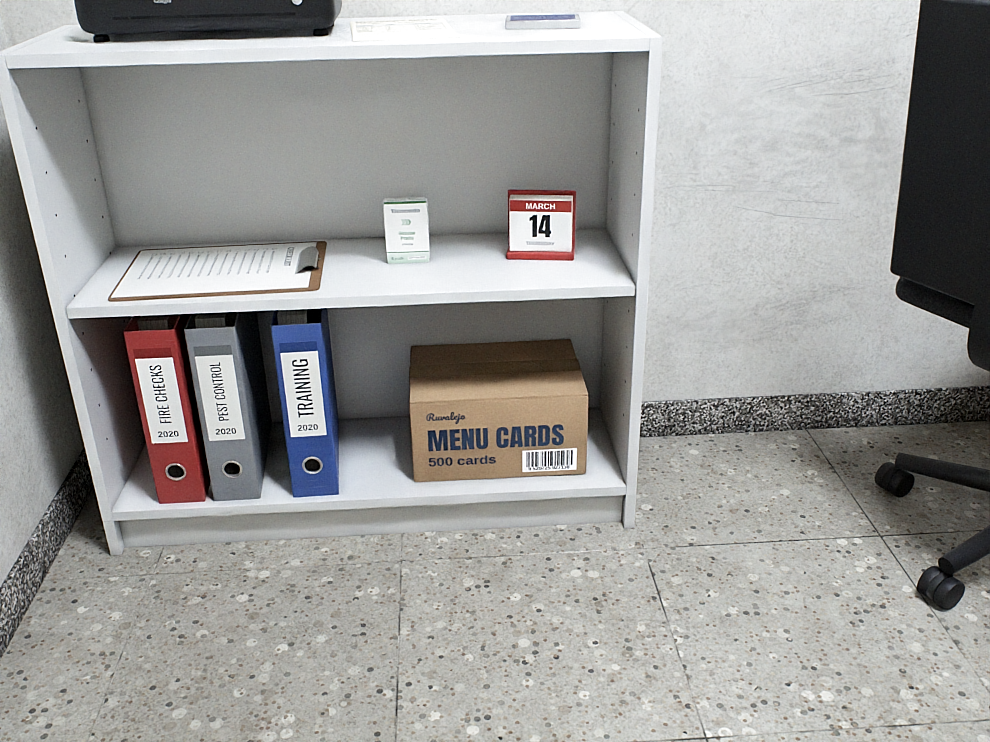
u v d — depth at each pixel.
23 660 1.439
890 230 1.820
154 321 1.565
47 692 1.381
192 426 1.584
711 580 1.576
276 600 1.550
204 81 1.593
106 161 1.641
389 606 1.532
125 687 1.387
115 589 1.581
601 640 1.456
